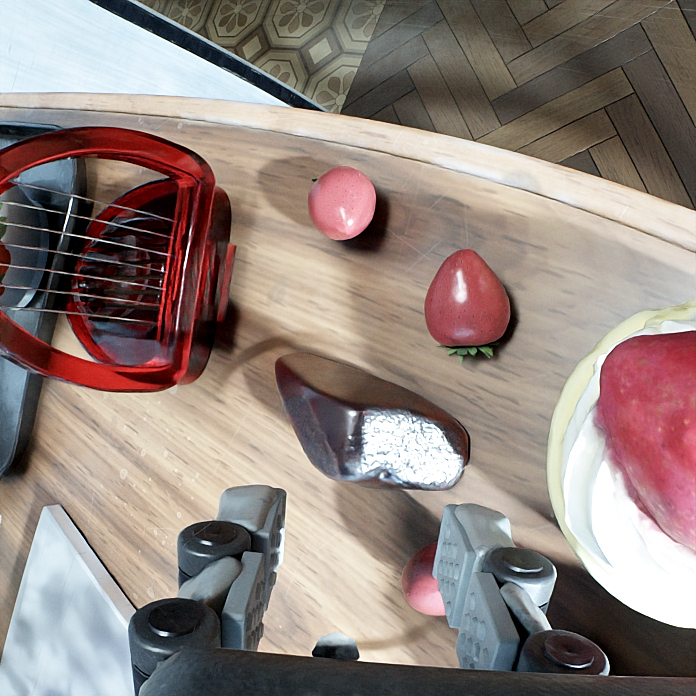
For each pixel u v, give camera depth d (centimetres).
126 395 28.2
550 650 8.4
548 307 16.8
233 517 11.6
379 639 21.5
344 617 22.4
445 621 20.0
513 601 9.7
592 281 15.9
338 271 20.7
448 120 90.4
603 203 15.3
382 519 20.9
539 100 81.3
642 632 16.3
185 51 65.7
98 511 30.6
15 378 34.0
